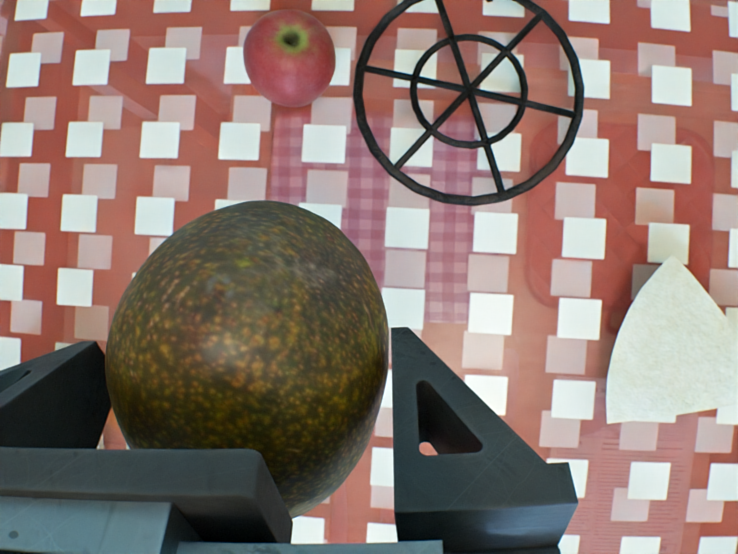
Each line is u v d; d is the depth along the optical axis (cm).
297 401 10.8
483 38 39.9
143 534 6.9
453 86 40.1
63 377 11.7
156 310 10.7
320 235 12.5
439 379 11.2
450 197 40.1
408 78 40.4
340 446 12.0
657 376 37.6
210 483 7.2
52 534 7.0
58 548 6.8
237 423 10.6
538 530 9.7
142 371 10.7
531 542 10.1
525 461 9.6
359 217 52.9
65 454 7.7
